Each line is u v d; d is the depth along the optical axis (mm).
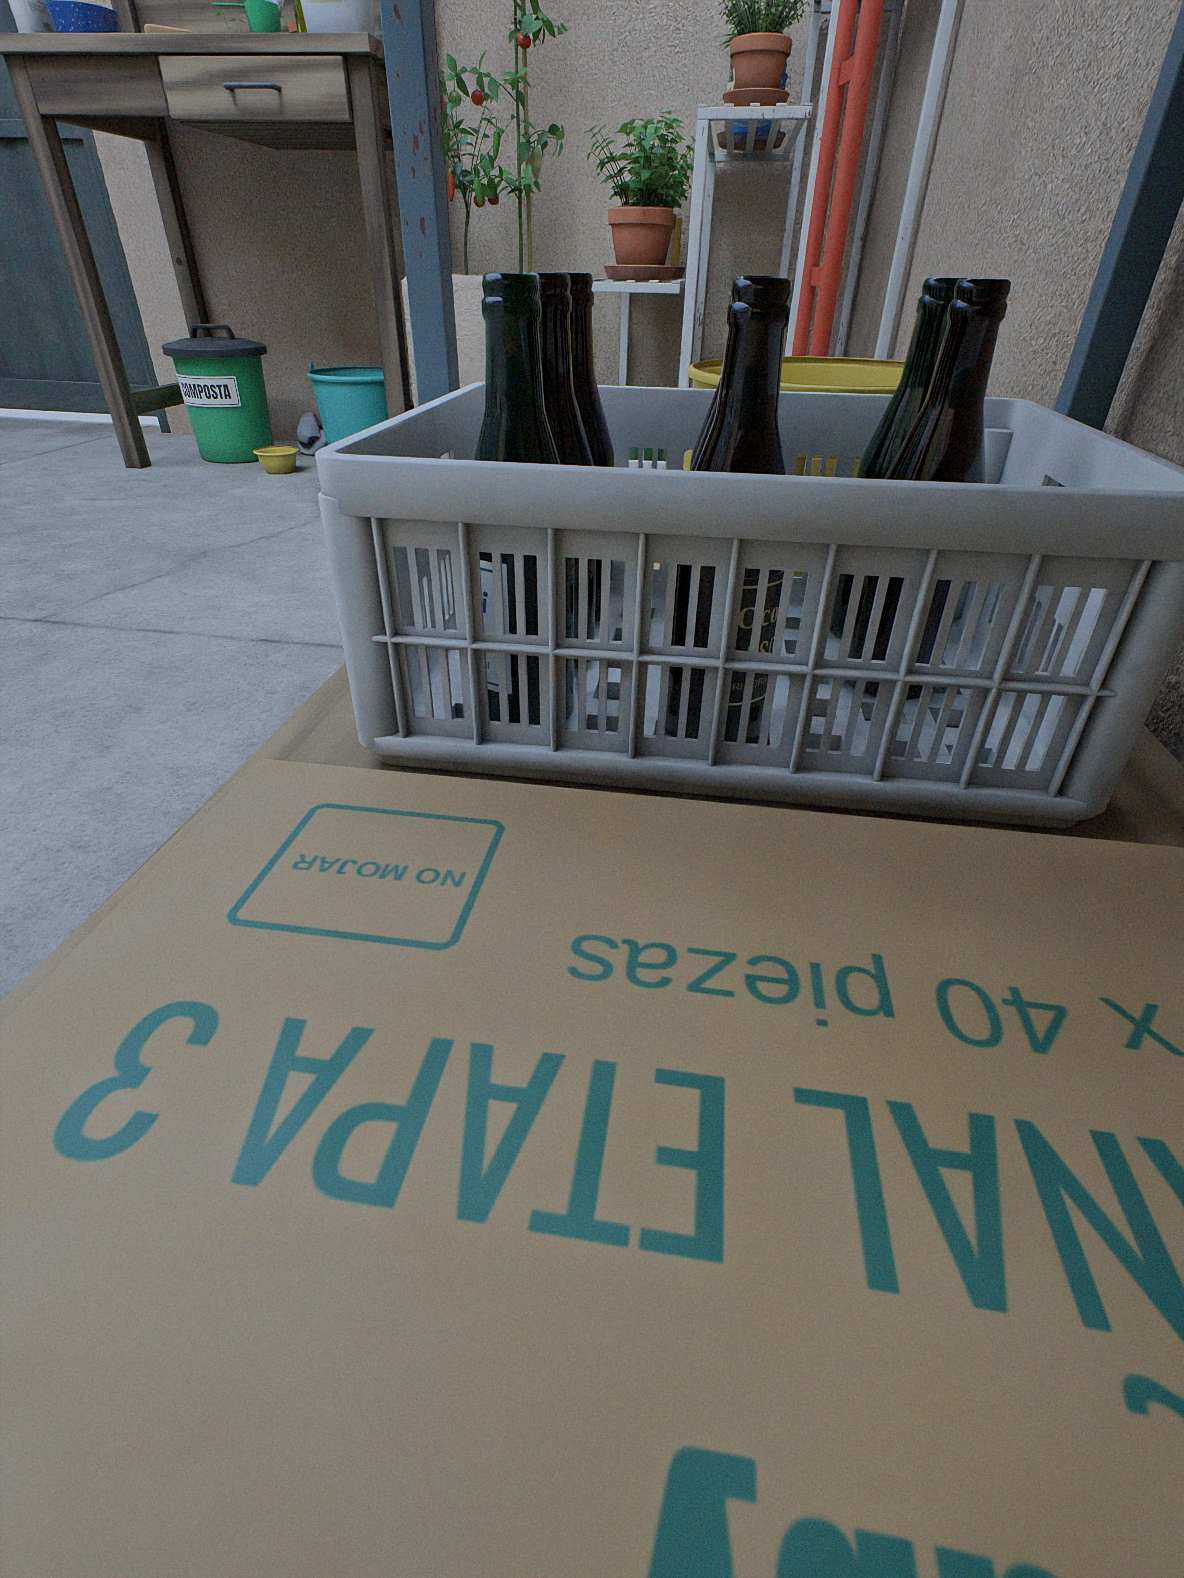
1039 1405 172
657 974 273
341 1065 240
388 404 1891
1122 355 590
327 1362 176
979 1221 204
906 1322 184
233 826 342
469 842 334
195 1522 154
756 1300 188
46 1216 202
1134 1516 157
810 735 477
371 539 386
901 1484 160
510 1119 226
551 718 418
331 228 2122
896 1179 213
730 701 434
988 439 562
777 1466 162
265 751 472
